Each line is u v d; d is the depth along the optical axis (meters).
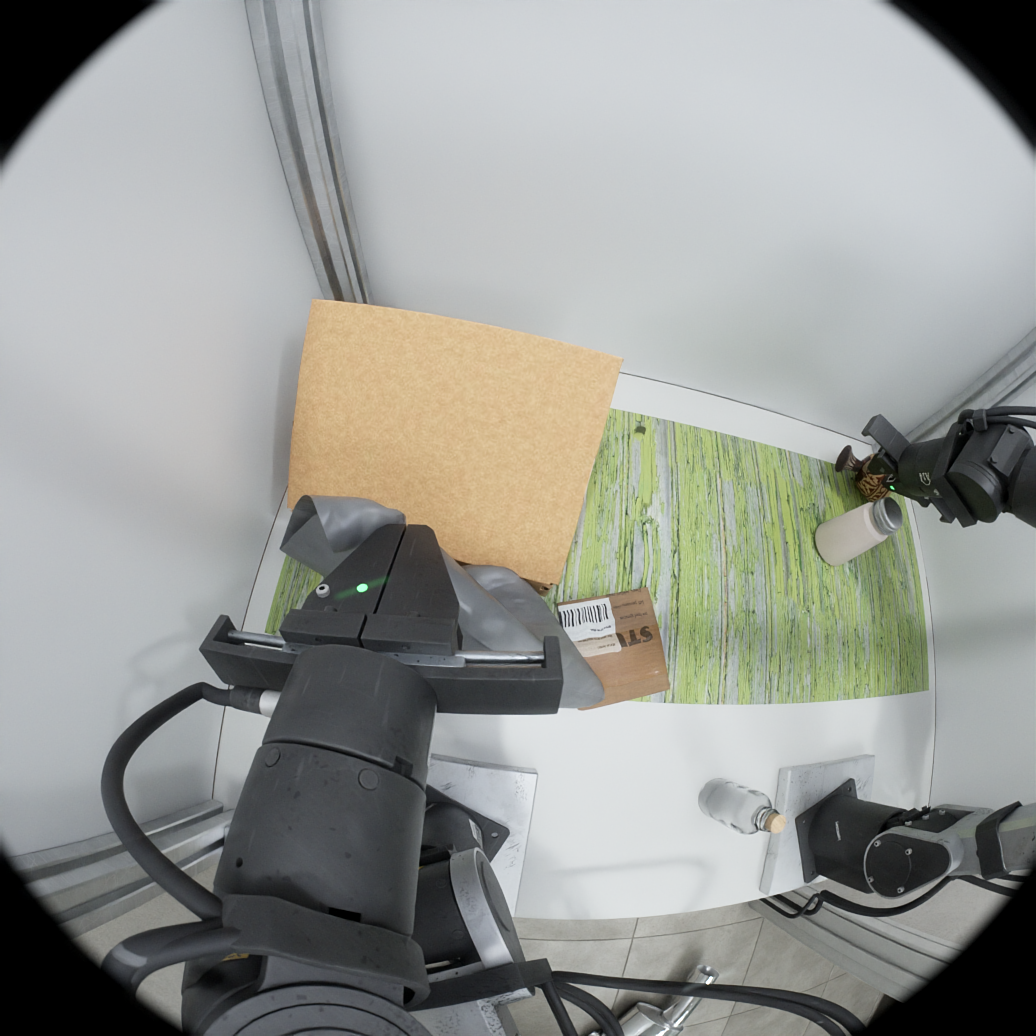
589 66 0.177
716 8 0.113
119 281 0.134
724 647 0.355
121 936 0.169
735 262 0.309
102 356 0.139
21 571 0.101
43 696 0.106
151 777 0.183
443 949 0.119
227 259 0.217
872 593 0.390
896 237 0.219
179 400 0.213
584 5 0.133
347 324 0.273
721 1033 0.486
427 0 0.132
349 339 0.277
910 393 0.375
